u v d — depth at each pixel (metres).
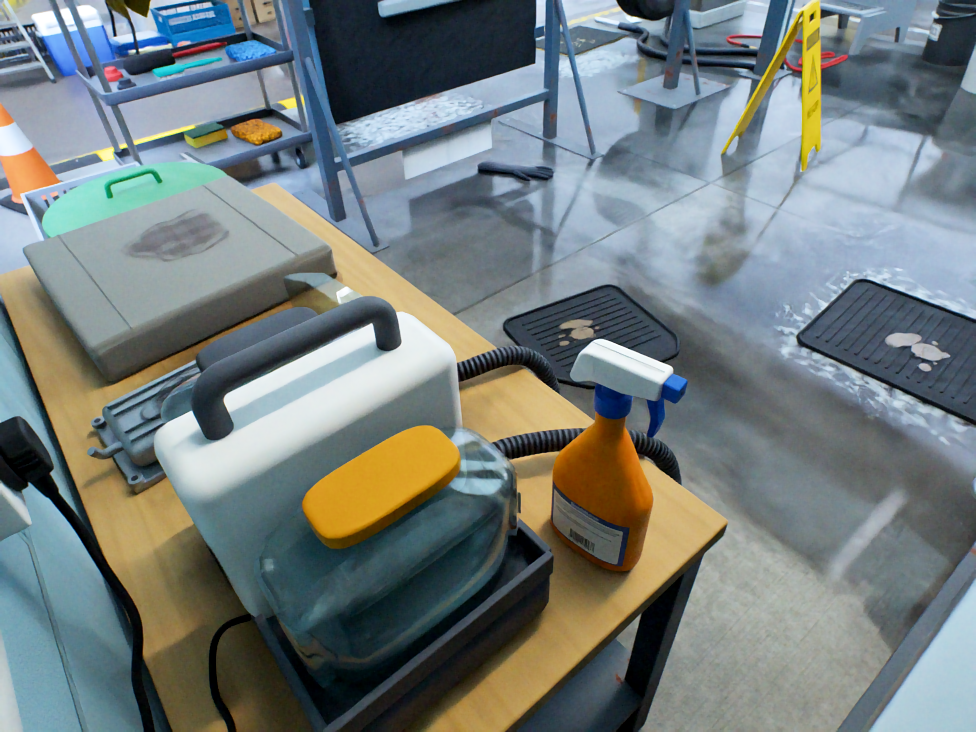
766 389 1.718
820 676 1.156
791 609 1.253
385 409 0.503
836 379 1.736
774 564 1.327
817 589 1.282
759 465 1.525
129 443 0.759
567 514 0.644
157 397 0.809
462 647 0.537
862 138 2.920
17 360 0.961
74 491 0.817
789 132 3.010
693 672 1.171
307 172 2.902
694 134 3.040
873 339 1.846
